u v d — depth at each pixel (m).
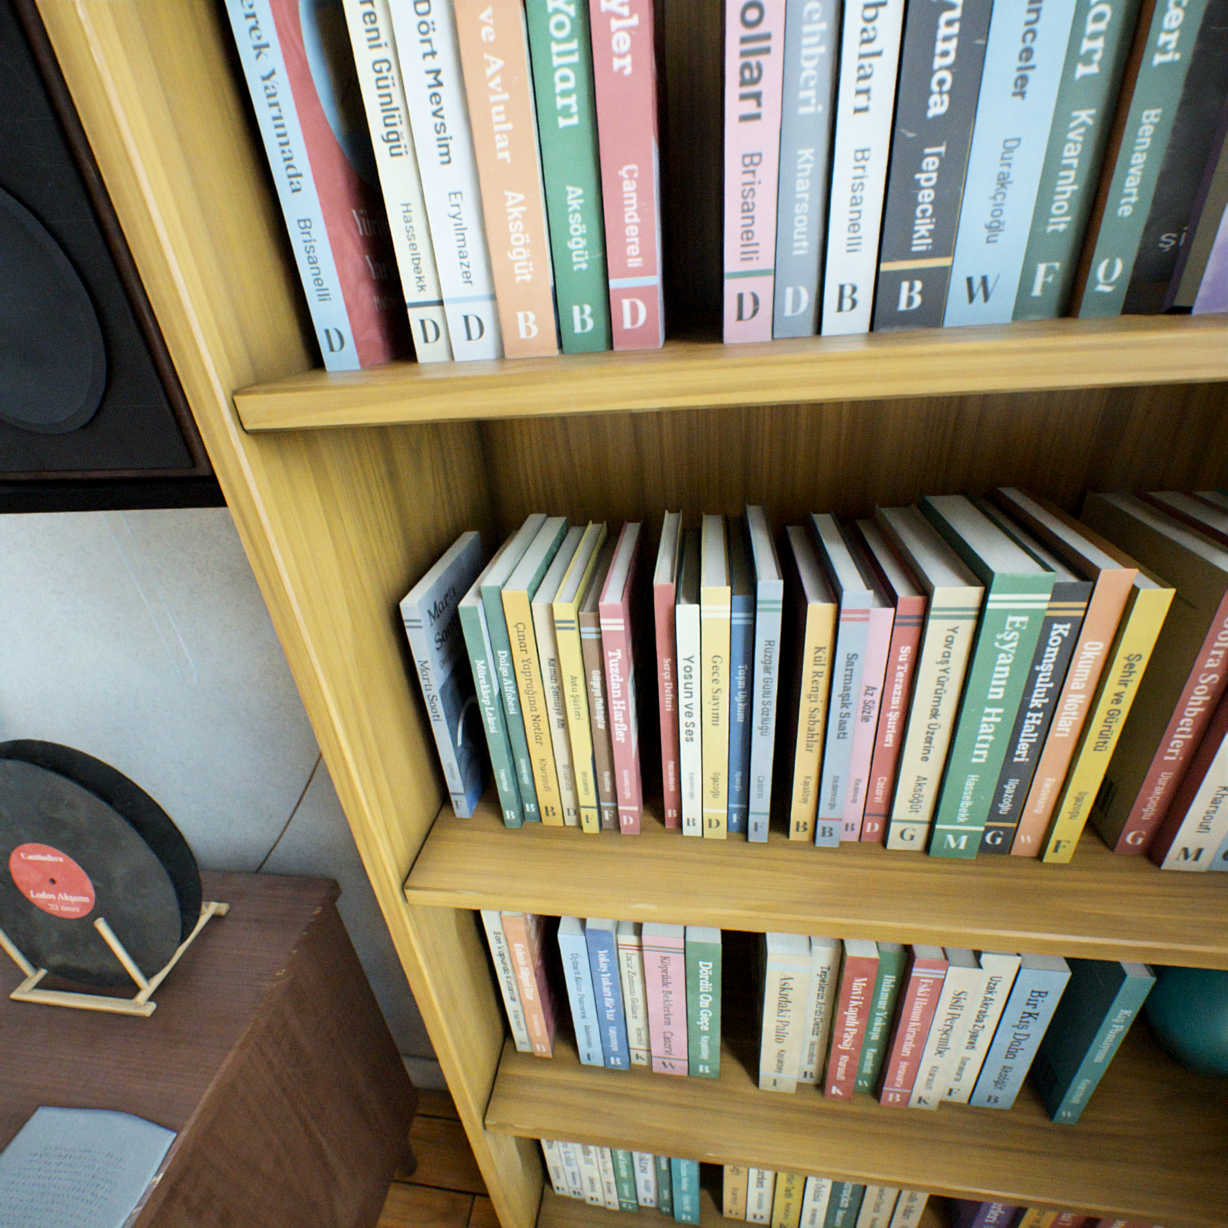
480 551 0.488
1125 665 0.324
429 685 0.410
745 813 0.425
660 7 0.293
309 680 0.335
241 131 0.278
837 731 0.372
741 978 0.660
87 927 0.678
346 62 0.297
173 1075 0.620
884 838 0.418
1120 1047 0.576
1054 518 0.372
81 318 0.334
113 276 0.323
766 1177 0.669
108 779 0.638
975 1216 0.647
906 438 0.518
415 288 0.295
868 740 0.379
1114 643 0.324
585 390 0.246
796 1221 0.700
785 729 0.444
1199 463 0.496
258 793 0.882
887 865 0.402
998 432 0.506
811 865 0.406
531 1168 0.723
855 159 0.246
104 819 0.616
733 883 0.399
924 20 0.223
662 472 0.562
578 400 0.249
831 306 0.271
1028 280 0.260
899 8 0.224
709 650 0.360
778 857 0.414
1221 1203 0.480
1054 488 0.520
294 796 0.874
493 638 0.385
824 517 0.429
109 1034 0.661
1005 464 0.517
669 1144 0.540
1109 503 0.399
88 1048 0.650
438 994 0.476
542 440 0.564
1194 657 0.329
